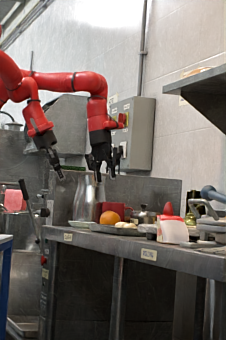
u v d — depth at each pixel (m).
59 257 2.671
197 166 3.136
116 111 3.850
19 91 2.503
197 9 3.266
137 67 3.952
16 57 7.381
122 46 4.222
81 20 5.123
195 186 3.139
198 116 3.166
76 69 5.146
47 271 2.822
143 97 3.631
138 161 3.614
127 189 2.907
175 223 1.761
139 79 3.820
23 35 7.120
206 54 3.139
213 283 2.909
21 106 6.932
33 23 6.705
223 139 2.925
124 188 2.903
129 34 4.121
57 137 4.716
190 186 3.187
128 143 3.636
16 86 2.506
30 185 5.384
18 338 2.924
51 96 5.800
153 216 2.497
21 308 3.431
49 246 2.829
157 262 1.636
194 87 2.643
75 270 2.831
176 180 2.976
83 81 2.464
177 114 3.385
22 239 3.943
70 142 4.743
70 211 2.830
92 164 2.508
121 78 4.193
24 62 6.964
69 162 5.125
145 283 2.922
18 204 5.004
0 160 5.315
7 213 4.008
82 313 2.836
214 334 2.866
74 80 2.491
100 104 2.462
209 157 3.032
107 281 2.871
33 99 2.497
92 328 2.847
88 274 2.847
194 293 3.065
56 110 4.718
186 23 3.370
